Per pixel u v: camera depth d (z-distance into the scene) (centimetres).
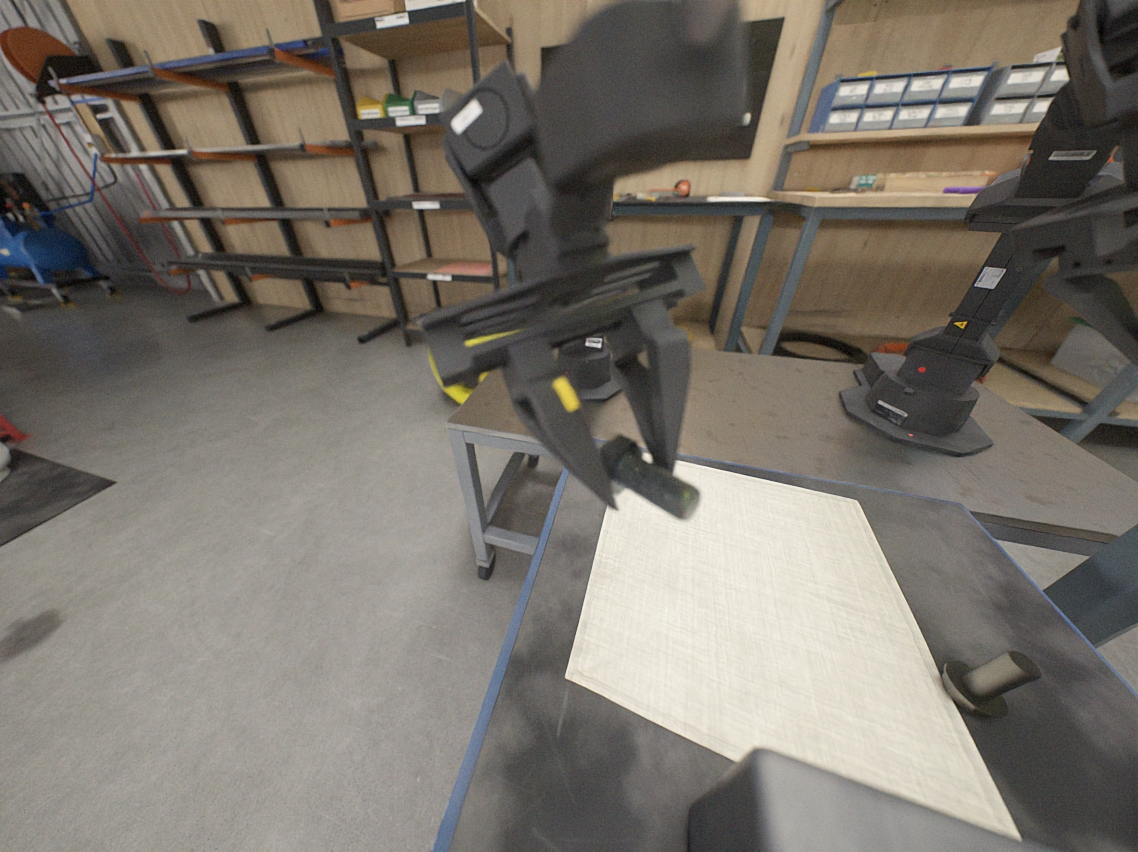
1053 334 167.5
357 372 202.0
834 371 81.2
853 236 170.5
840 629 31.9
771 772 14.5
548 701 27.9
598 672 29.4
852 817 13.4
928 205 108.8
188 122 245.1
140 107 241.2
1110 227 17.8
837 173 155.7
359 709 71.9
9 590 94.5
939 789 23.5
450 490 122.9
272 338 249.7
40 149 327.5
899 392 60.7
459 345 14.2
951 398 56.4
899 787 23.6
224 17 202.7
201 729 69.6
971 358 54.4
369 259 260.3
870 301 182.2
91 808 60.9
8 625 86.9
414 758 65.6
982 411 66.6
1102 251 18.0
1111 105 18.0
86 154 313.5
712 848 17.7
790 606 33.7
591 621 32.8
